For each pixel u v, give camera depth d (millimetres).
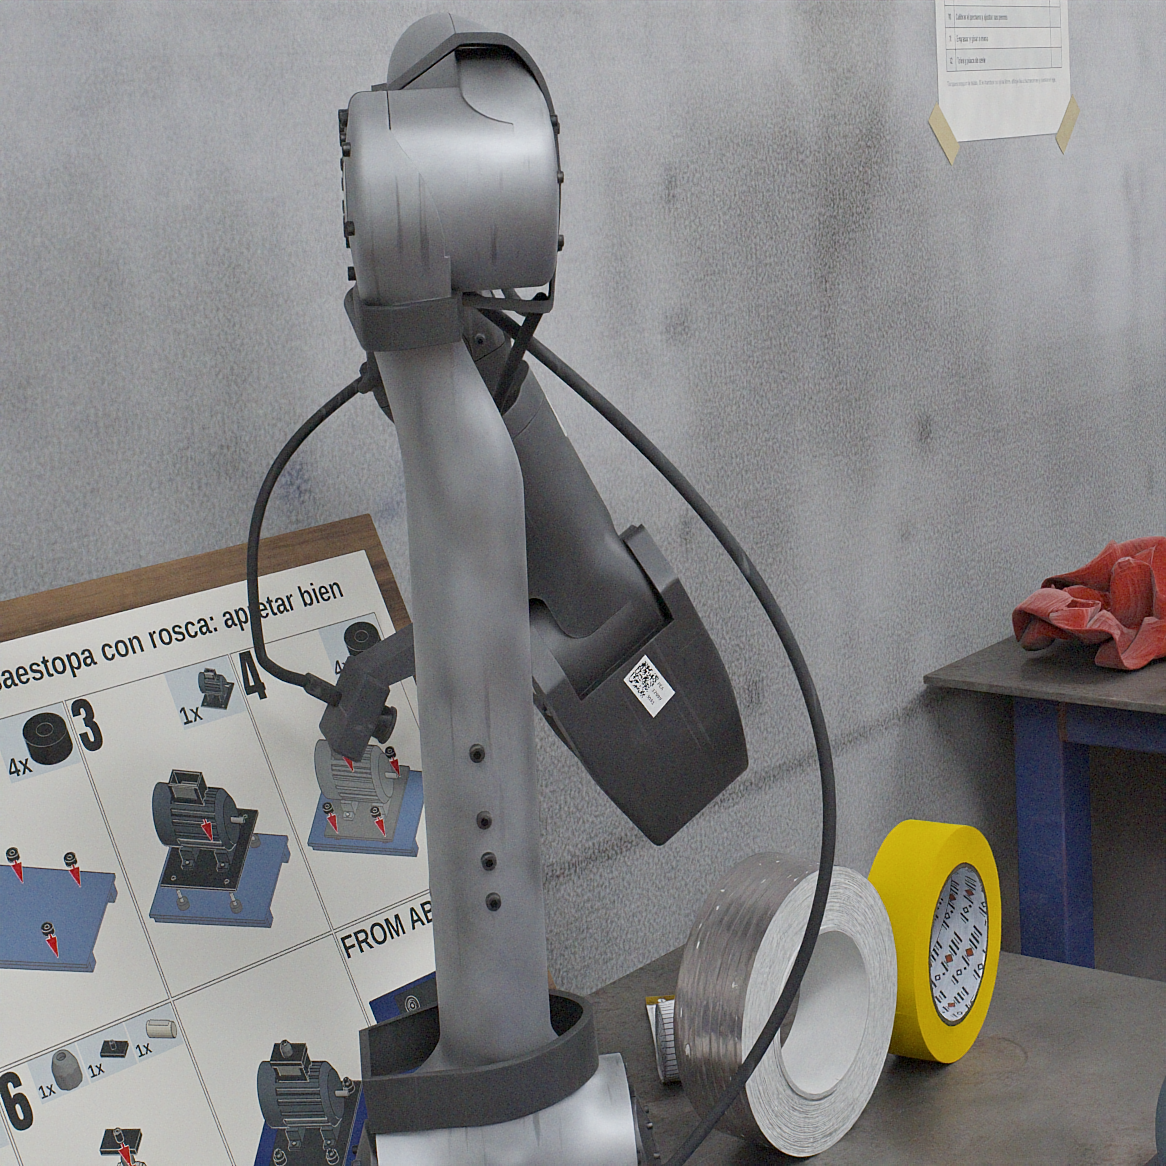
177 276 1122
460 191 777
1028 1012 1343
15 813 948
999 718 1824
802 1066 1196
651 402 1449
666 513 1462
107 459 1084
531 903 851
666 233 1461
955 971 1315
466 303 810
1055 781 1709
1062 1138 1173
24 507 1041
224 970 996
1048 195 1887
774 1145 1135
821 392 1610
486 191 780
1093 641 1681
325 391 1210
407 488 816
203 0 1135
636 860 1436
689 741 1086
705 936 1145
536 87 807
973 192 1785
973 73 1783
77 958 940
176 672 1050
